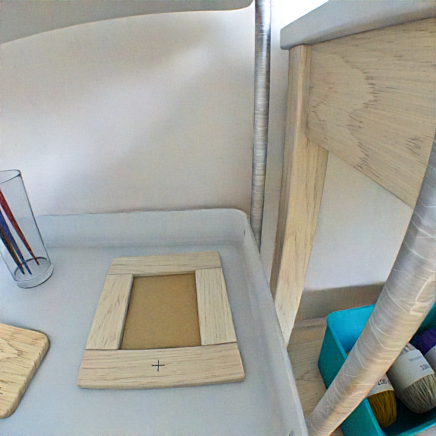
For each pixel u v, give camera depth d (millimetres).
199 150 381
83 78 321
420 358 361
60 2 169
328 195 424
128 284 306
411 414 334
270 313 217
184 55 317
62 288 309
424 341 412
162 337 246
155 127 362
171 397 193
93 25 288
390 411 300
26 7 159
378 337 78
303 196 310
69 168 383
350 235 466
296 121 270
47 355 220
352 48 160
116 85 330
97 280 325
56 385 193
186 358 219
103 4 197
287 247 346
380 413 304
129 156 380
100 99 338
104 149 373
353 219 449
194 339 244
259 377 209
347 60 170
